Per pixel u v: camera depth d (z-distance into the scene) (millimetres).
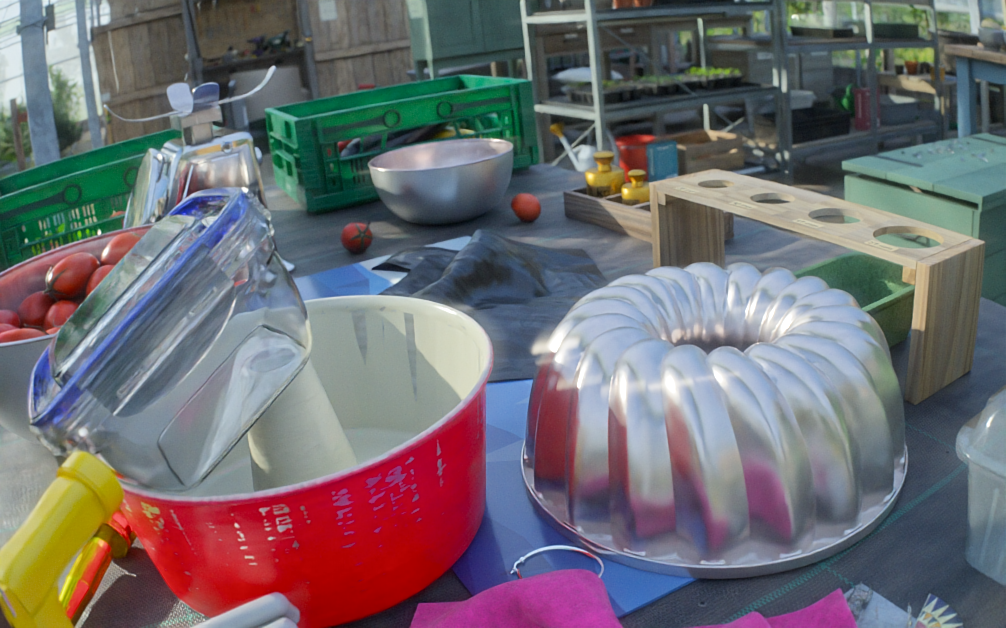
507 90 1300
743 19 5802
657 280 514
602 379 423
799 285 479
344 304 544
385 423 560
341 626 387
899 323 596
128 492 339
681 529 398
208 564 355
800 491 380
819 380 385
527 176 1318
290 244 1084
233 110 6441
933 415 503
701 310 509
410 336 531
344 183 1230
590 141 3741
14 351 473
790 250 852
